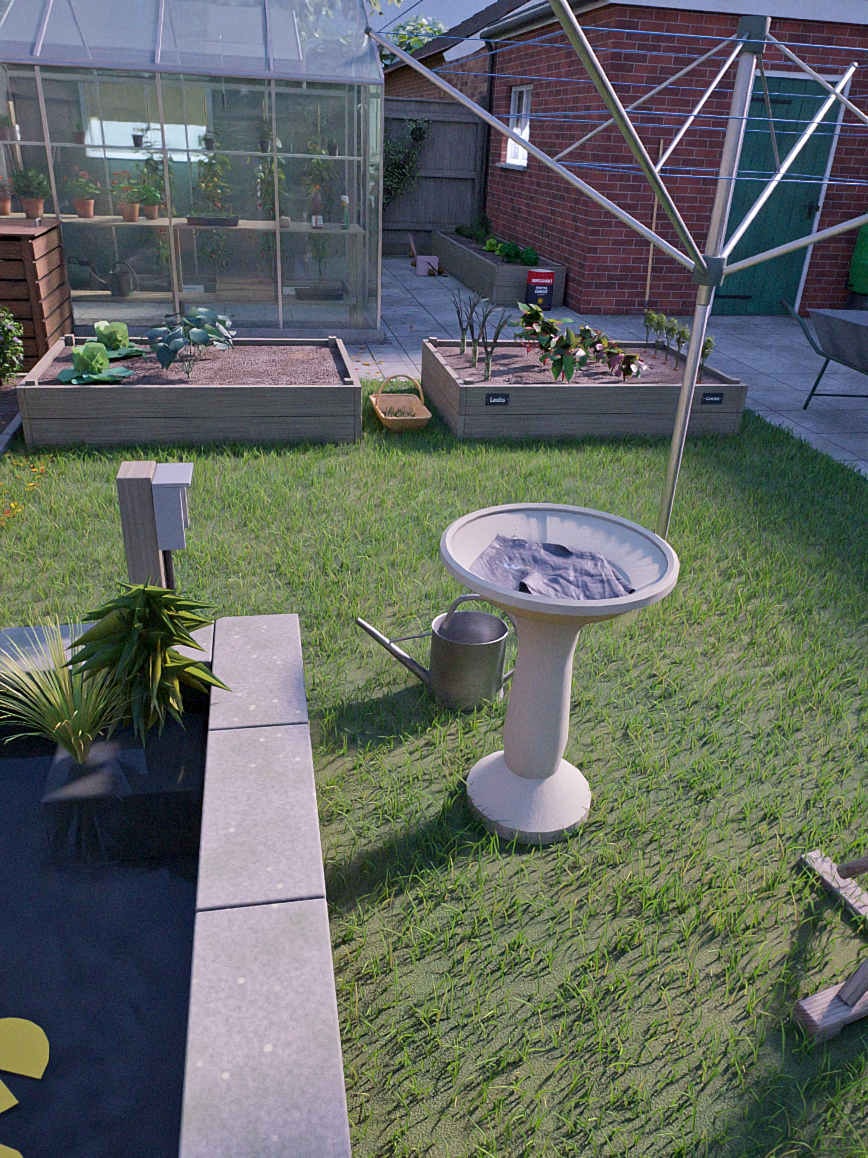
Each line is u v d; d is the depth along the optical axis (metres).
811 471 4.329
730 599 3.085
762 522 3.706
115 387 4.075
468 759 2.224
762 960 1.669
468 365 4.933
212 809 1.369
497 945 1.716
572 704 2.463
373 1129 1.388
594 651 2.677
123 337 4.699
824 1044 1.537
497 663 2.383
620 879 1.885
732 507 3.880
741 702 2.512
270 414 4.270
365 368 5.837
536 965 1.679
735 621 2.942
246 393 4.201
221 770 1.452
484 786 2.040
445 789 2.113
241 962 1.121
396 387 5.418
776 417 5.239
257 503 3.653
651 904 1.827
